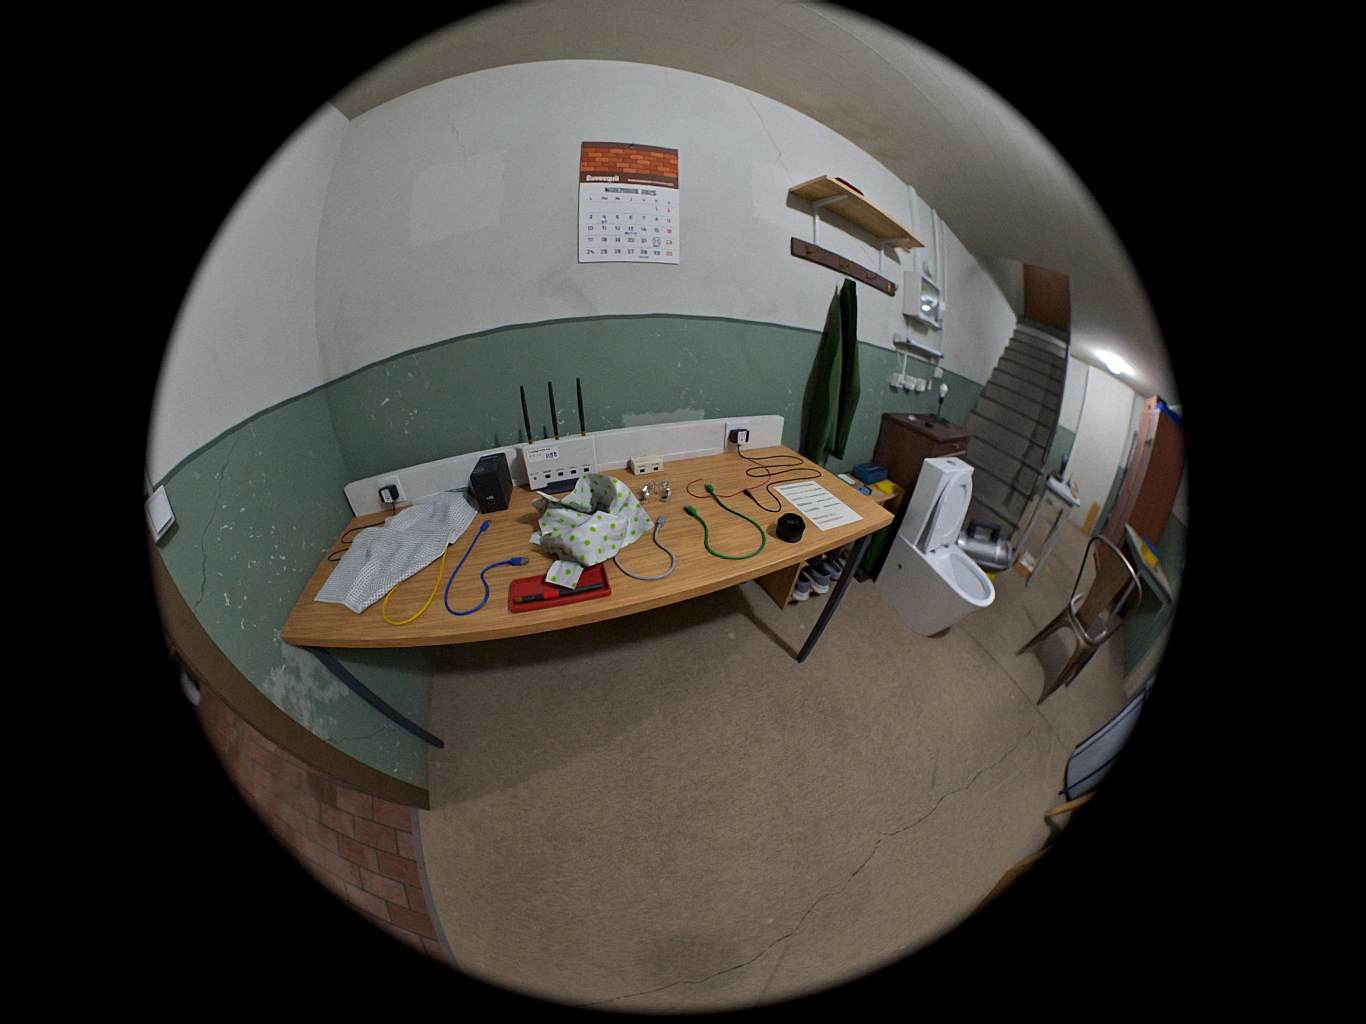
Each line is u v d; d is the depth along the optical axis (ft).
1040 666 1.789
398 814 1.015
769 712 2.860
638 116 1.312
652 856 1.412
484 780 1.890
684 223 2.179
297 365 1.109
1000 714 1.642
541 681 3.207
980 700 2.028
